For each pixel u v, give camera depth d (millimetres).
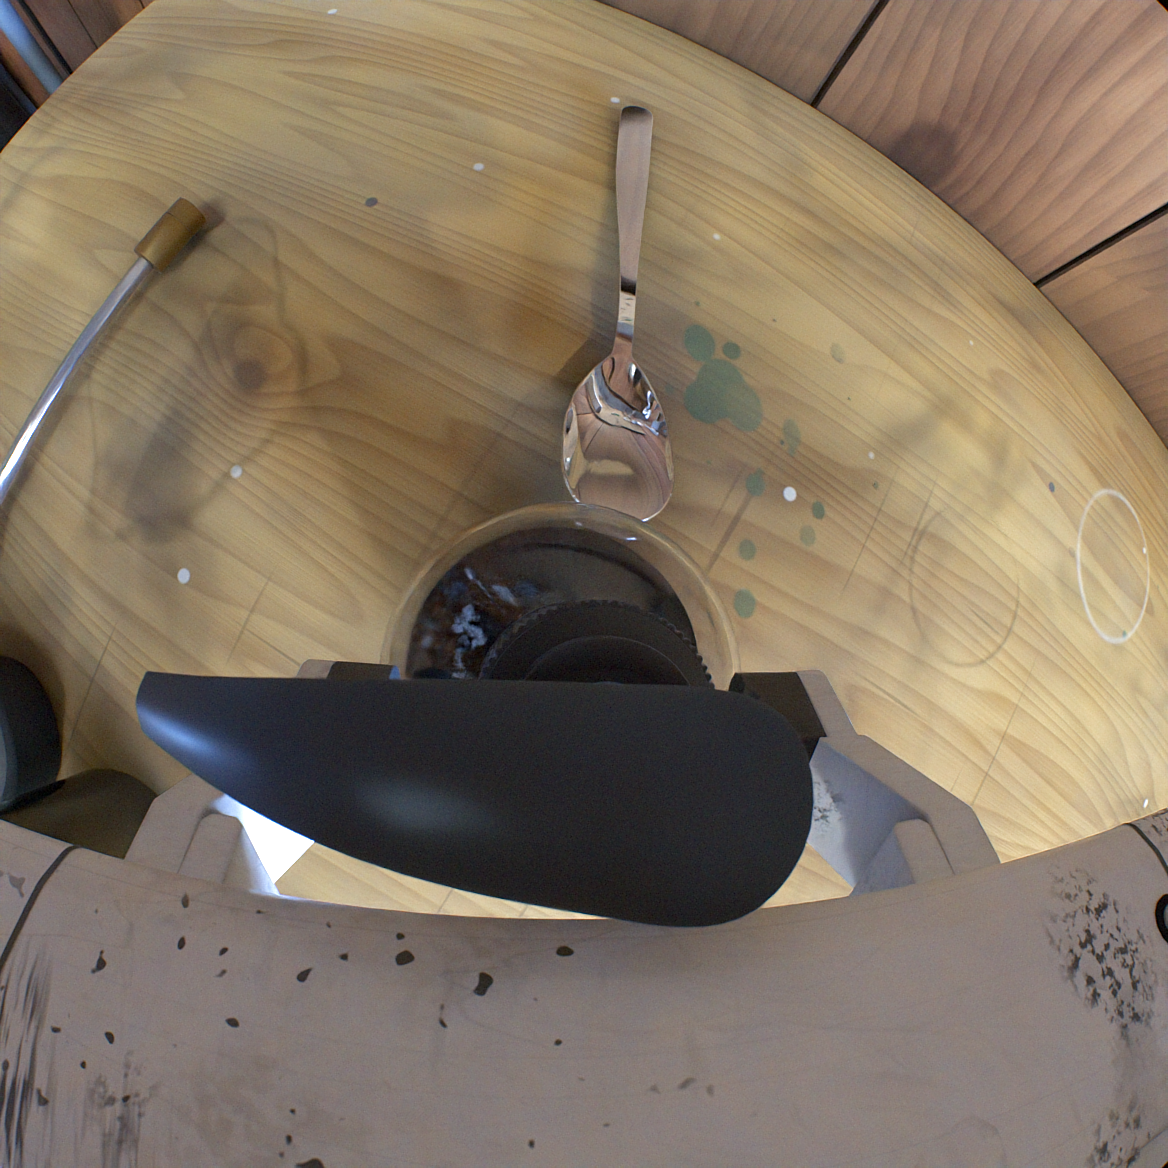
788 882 226
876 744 77
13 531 192
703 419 229
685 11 224
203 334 207
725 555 228
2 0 158
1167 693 263
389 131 220
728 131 239
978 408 247
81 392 199
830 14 185
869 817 73
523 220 225
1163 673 263
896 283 245
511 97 227
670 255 231
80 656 196
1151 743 260
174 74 206
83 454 199
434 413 217
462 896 211
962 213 255
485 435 219
